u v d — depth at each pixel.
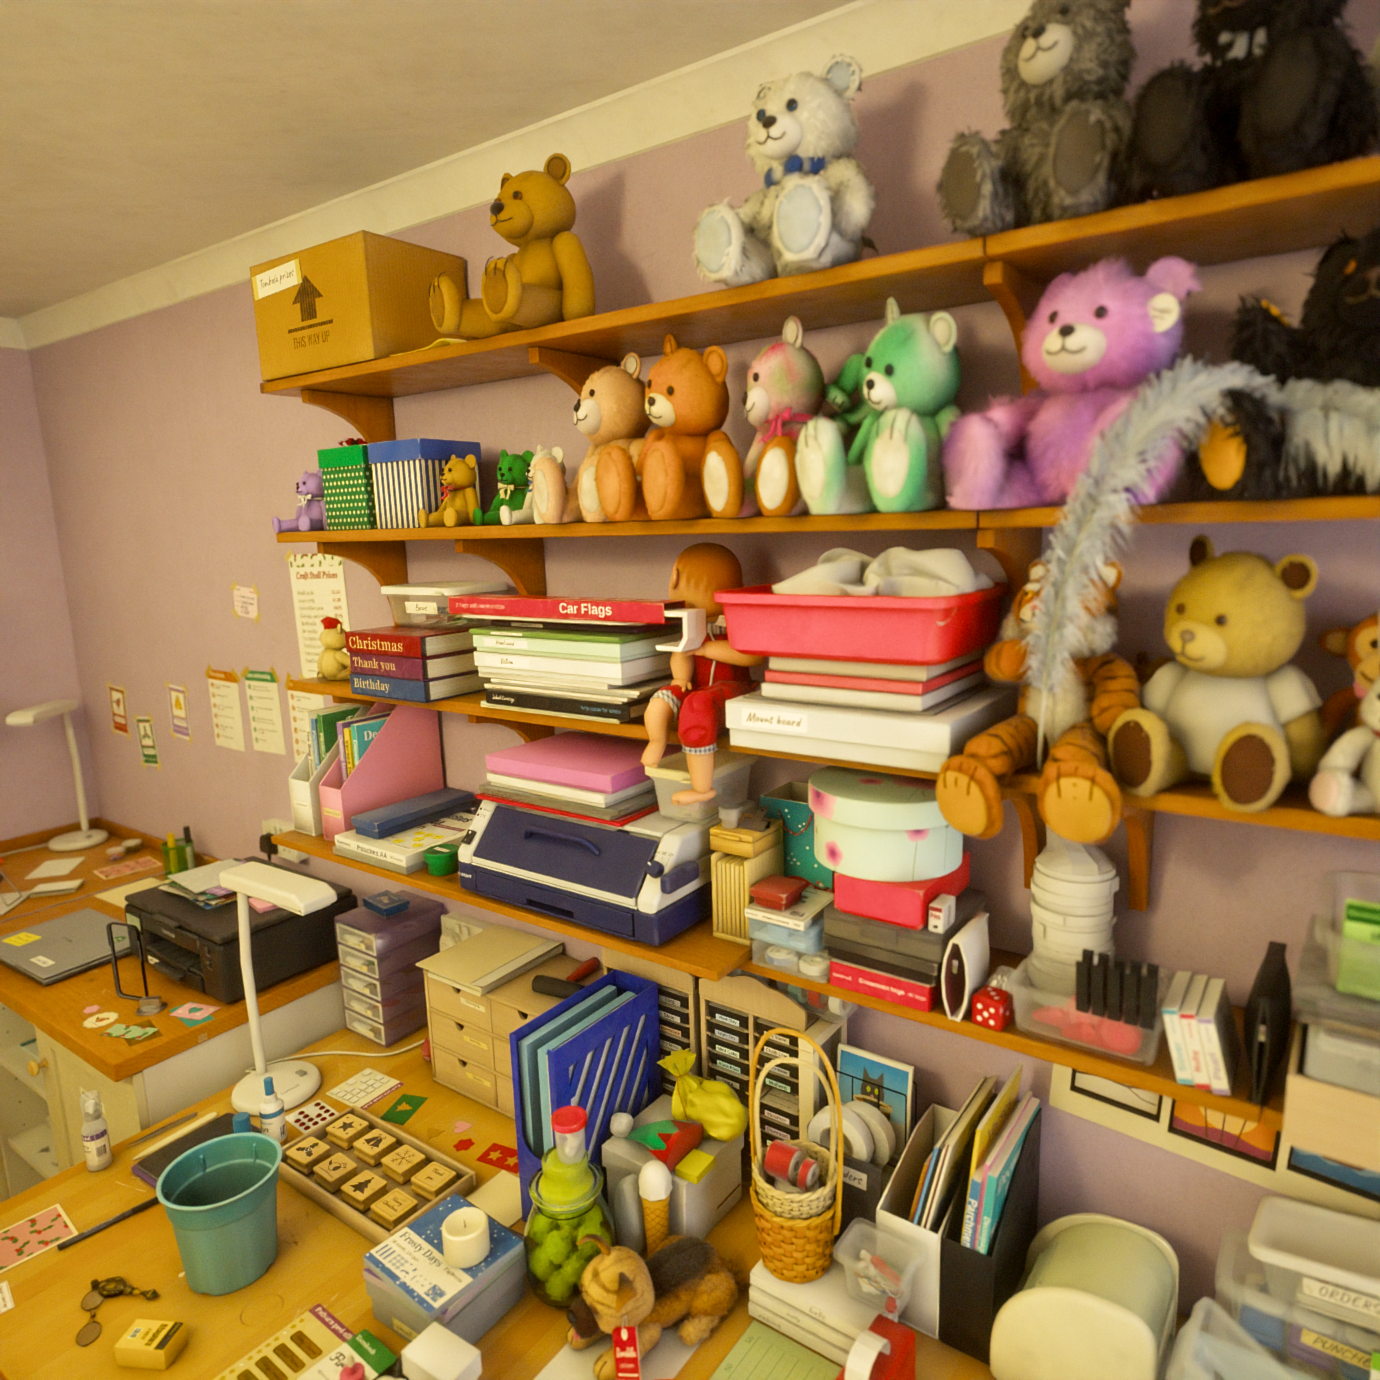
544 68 1.341
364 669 1.666
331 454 1.719
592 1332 1.181
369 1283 1.270
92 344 2.580
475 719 1.611
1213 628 0.917
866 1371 1.058
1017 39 0.957
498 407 1.722
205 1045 1.834
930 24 1.167
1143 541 1.132
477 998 1.711
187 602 2.510
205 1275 1.320
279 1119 1.626
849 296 1.137
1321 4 0.796
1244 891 1.131
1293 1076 0.888
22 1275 1.380
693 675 1.362
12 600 2.835
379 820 1.724
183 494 2.429
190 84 1.359
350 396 1.809
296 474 2.124
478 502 1.565
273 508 2.200
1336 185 0.801
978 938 1.156
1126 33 0.918
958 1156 1.239
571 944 1.846
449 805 1.843
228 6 1.162
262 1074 1.831
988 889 1.321
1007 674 1.026
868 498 1.083
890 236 1.250
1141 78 1.056
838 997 1.235
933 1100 1.428
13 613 2.840
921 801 1.147
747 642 1.179
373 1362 1.193
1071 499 0.884
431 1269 1.233
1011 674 1.024
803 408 1.191
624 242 1.500
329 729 1.869
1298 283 1.003
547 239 1.391
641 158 1.455
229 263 2.119
